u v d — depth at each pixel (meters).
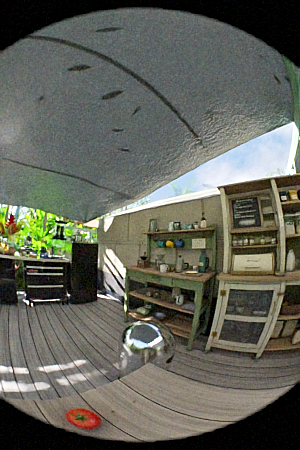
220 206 1.481
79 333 1.169
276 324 0.604
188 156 1.672
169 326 1.238
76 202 2.491
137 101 0.893
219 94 0.748
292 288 0.715
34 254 1.655
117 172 1.863
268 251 1.028
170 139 1.383
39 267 1.671
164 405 0.080
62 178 1.780
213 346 0.828
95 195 2.358
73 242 2.170
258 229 1.020
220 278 0.981
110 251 2.899
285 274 0.642
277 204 0.811
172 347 0.533
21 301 1.492
